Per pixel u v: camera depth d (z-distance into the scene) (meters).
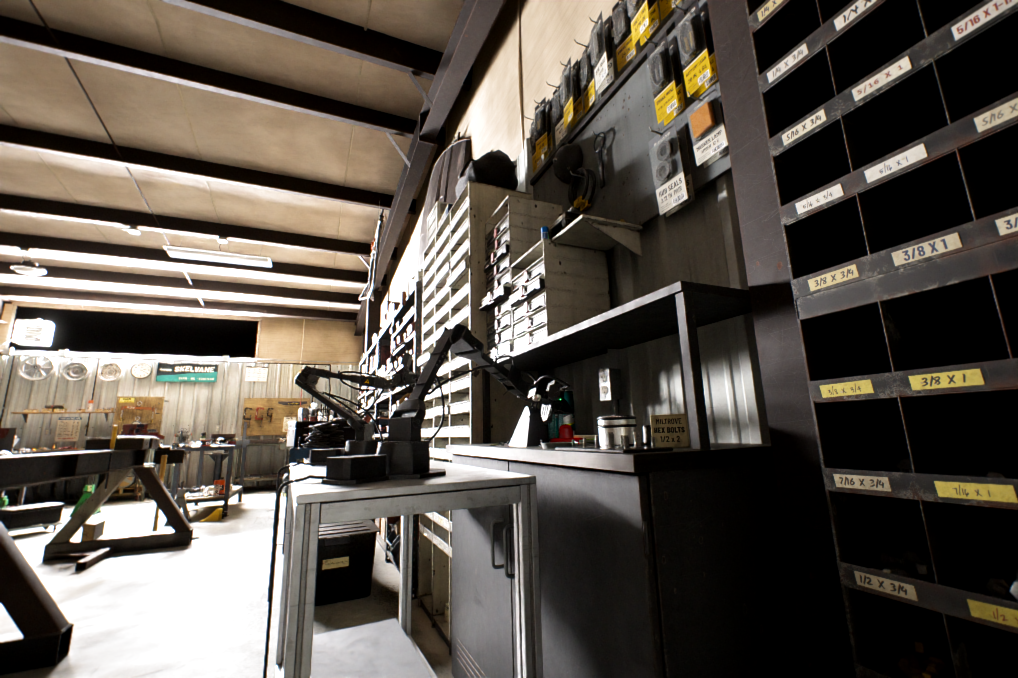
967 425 0.579
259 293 8.363
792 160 0.708
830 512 0.589
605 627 0.832
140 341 8.478
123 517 5.795
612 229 1.409
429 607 2.328
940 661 0.543
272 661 1.925
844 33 0.615
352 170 5.460
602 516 0.861
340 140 4.967
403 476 1.015
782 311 0.854
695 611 0.762
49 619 1.971
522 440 1.350
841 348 0.669
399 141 5.042
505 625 1.227
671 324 1.185
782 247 0.862
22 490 6.004
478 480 0.947
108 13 3.531
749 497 0.864
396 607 2.487
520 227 1.815
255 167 5.323
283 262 7.619
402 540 1.884
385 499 0.860
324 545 2.580
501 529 1.291
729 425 1.157
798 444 0.811
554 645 0.990
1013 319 0.464
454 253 2.329
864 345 0.695
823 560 0.760
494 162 2.216
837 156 0.701
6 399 7.481
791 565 0.809
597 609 0.857
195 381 8.559
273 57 3.987
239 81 4.131
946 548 0.506
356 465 0.963
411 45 3.845
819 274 0.618
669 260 1.356
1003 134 0.471
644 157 1.459
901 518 0.645
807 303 0.634
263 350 9.310
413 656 1.405
